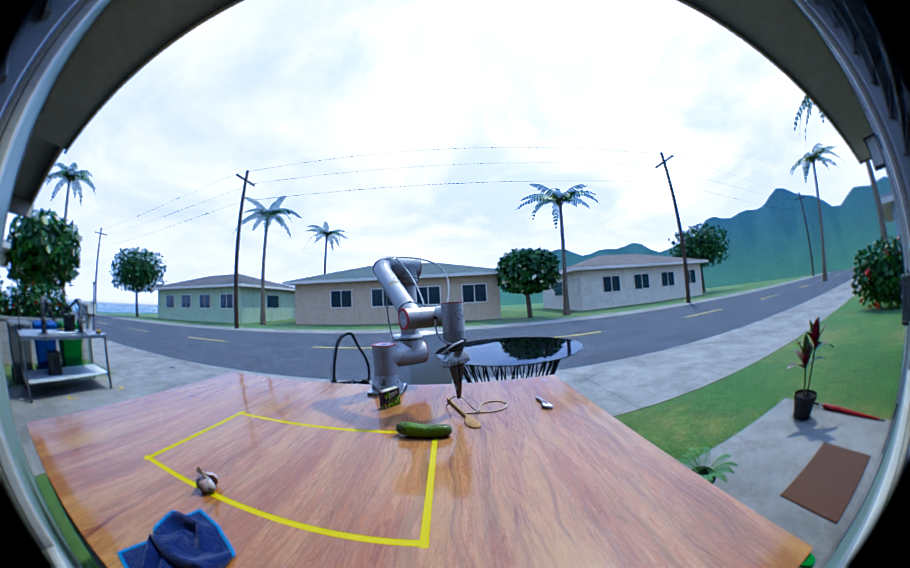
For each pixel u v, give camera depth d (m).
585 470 0.467
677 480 0.324
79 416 0.249
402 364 1.212
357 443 0.673
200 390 0.886
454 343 0.921
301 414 0.844
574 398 0.918
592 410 0.780
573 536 0.281
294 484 0.433
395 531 0.334
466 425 0.800
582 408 0.813
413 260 1.330
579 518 0.322
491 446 0.650
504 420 0.814
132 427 0.390
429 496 0.444
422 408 0.966
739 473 0.712
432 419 0.860
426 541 0.312
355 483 0.477
